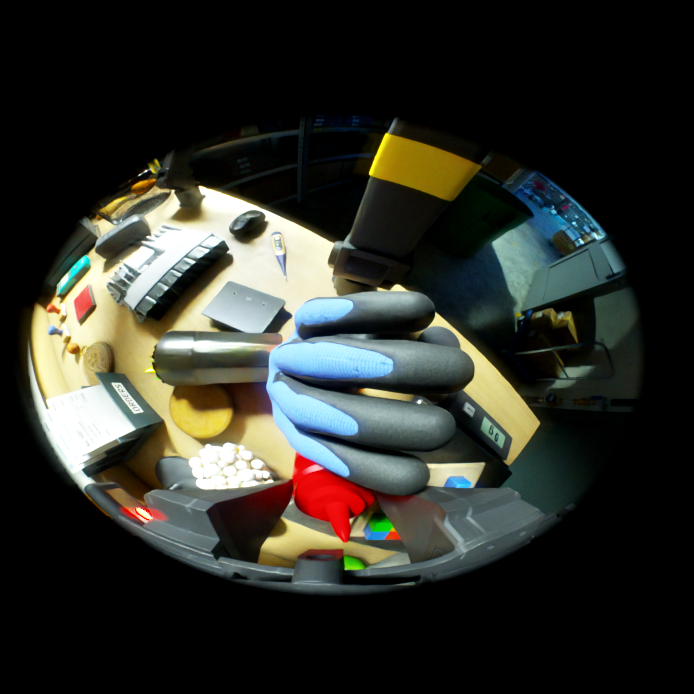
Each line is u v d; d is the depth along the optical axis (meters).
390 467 0.057
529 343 1.090
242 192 0.956
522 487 0.649
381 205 0.099
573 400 0.727
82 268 0.216
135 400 0.211
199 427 0.220
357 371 0.065
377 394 0.280
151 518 0.051
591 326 0.927
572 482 0.406
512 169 0.584
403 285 1.328
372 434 0.058
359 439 0.060
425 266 1.387
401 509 0.061
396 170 0.066
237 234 0.278
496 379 0.310
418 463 0.057
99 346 0.221
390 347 0.063
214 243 0.244
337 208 1.401
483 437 0.247
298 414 0.072
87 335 0.226
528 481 0.655
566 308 1.353
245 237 0.295
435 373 0.056
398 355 0.060
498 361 1.343
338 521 0.070
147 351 0.246
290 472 0.247
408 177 0.070
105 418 0.157
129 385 0.224
